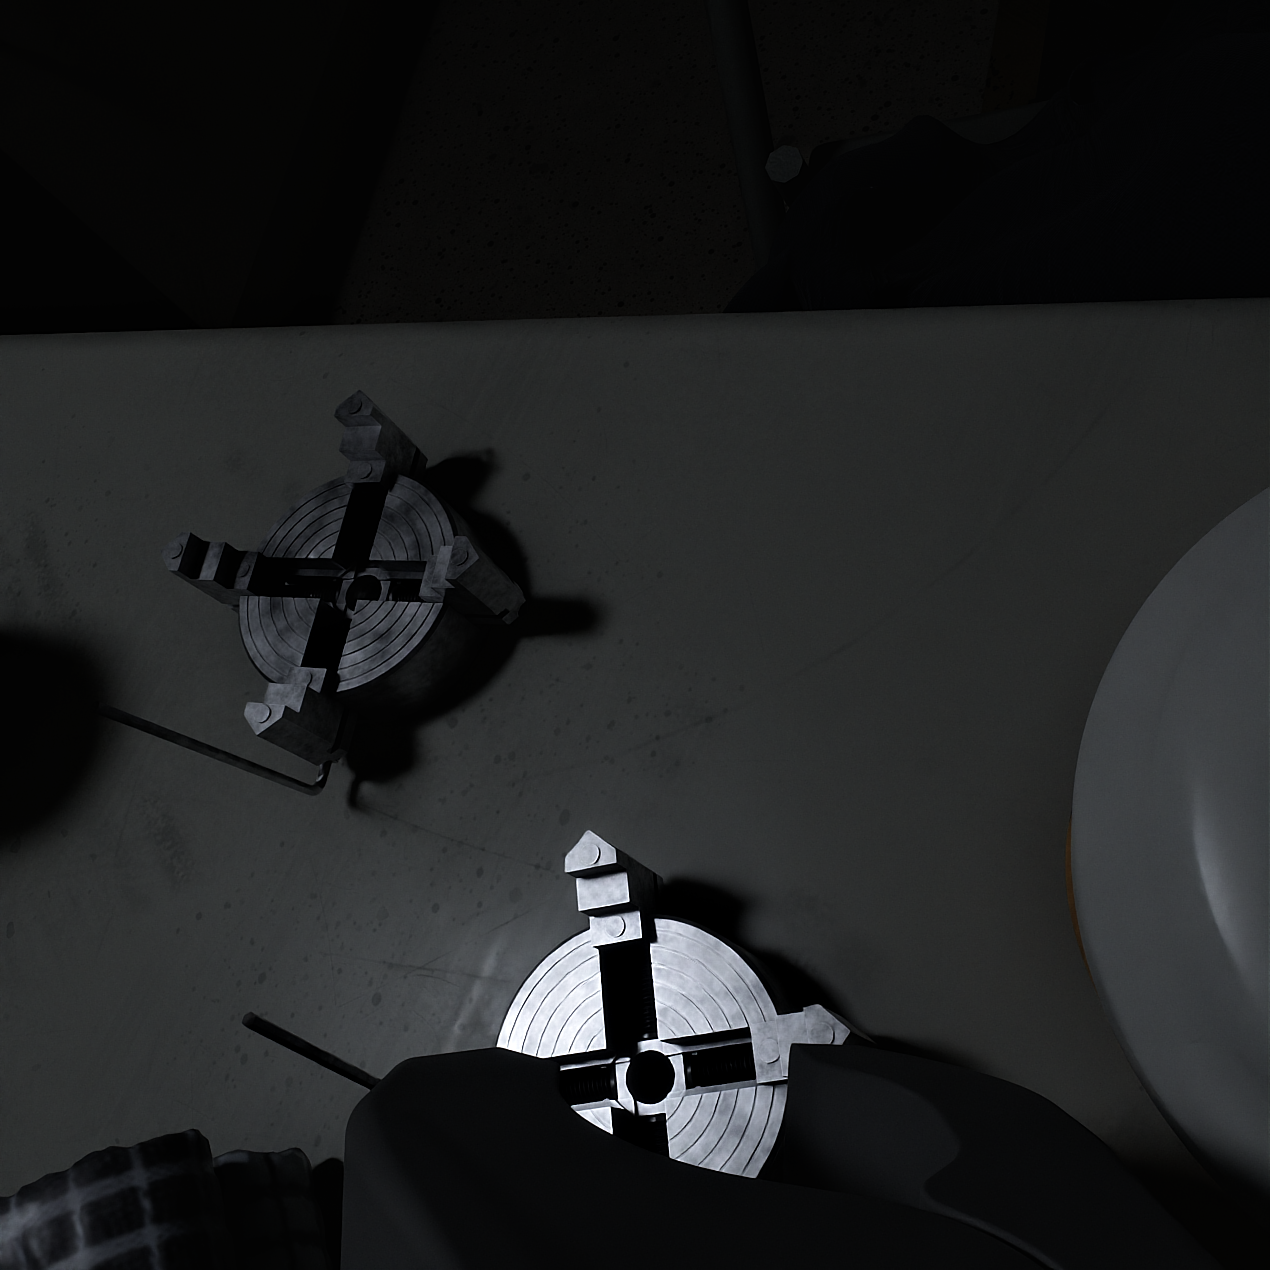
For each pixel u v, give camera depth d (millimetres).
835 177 631
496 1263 109
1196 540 285
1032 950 265
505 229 1436
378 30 1584
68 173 1109
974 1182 129
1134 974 196
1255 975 179
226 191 1281
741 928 287
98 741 371
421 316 1430
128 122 1163
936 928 273
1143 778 201
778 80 1380
